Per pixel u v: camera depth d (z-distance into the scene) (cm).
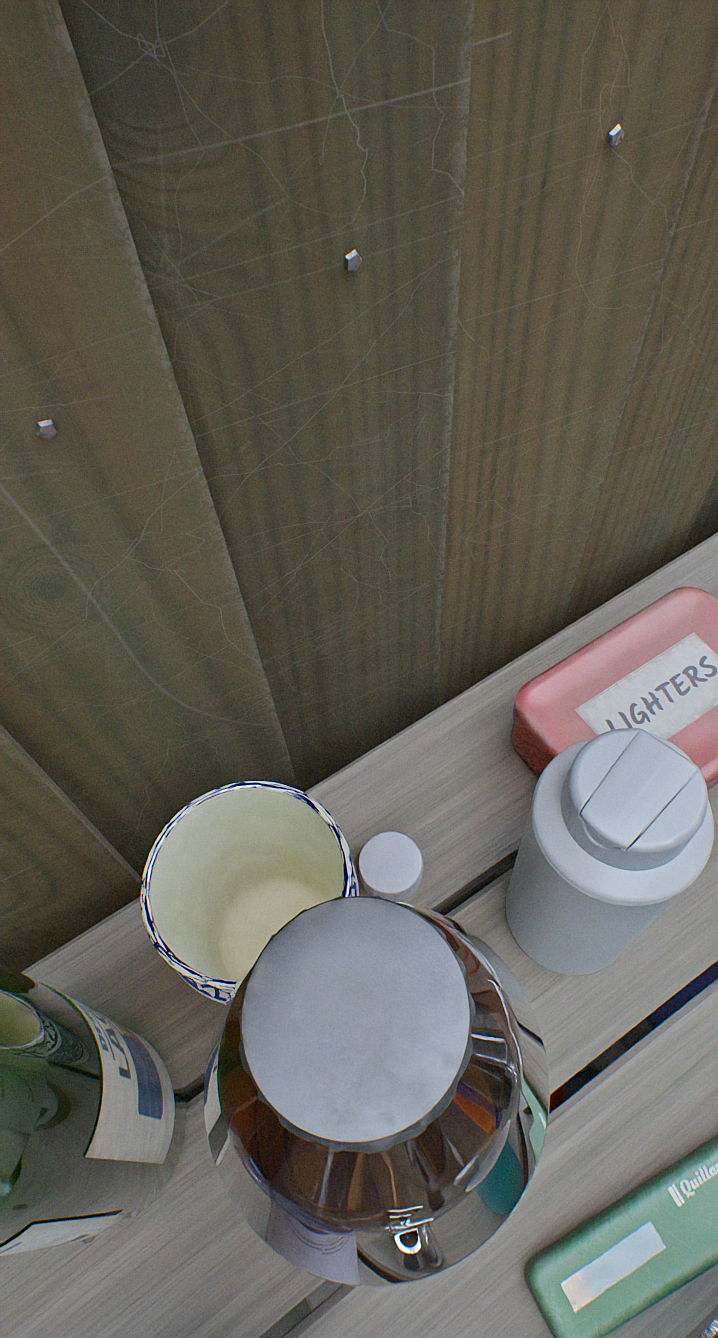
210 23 19.3
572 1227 34.9
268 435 29.1
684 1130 36.5
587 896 29.2
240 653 36.0
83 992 39.6
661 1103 36.9
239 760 43.5
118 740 37.1
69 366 22.5
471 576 44.9
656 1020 68.8
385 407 30.6
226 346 25.7
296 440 29.9
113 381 23.4
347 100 21.8
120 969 40.0
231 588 32.4
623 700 41.2
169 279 23.3
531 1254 34.5
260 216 23.1
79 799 39.5
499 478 39.3
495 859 42.2
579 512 44.8
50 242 19.9
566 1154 36.1
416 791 43.8
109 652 32.2
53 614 29.3
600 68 25.9
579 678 41.8
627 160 28.9
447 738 45.2
